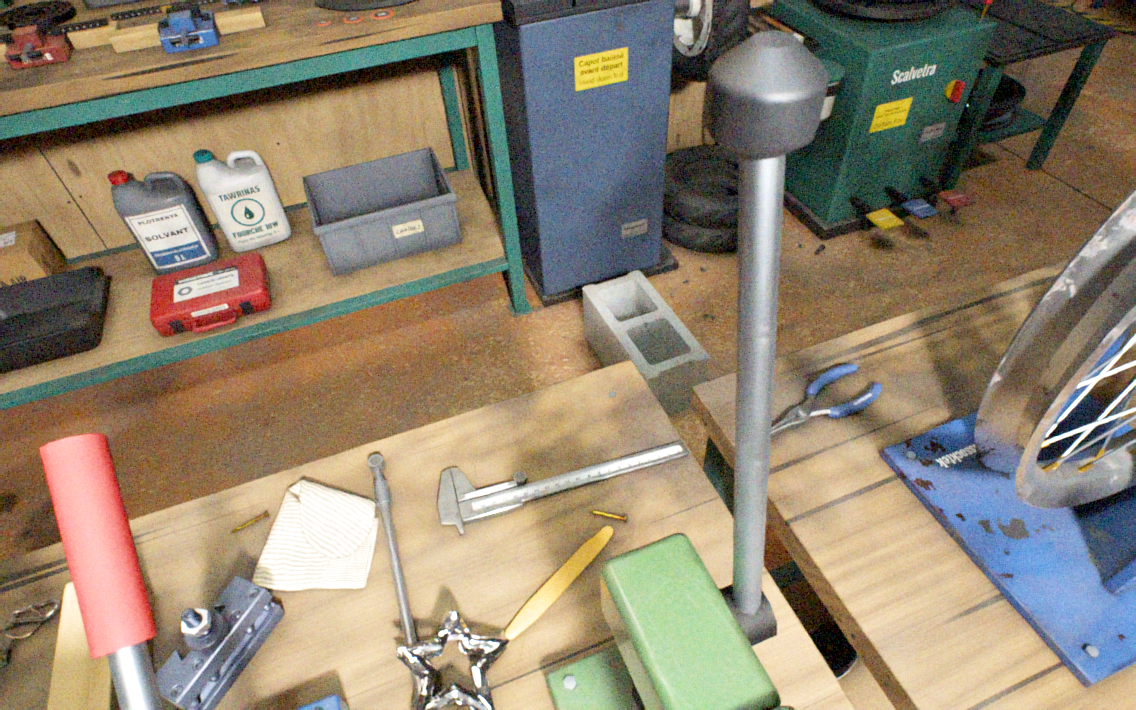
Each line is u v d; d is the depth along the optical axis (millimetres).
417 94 2179
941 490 673
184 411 1884
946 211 2371
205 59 1309
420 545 581
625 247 2078
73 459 300
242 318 1839
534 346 1998
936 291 2086
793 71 178
